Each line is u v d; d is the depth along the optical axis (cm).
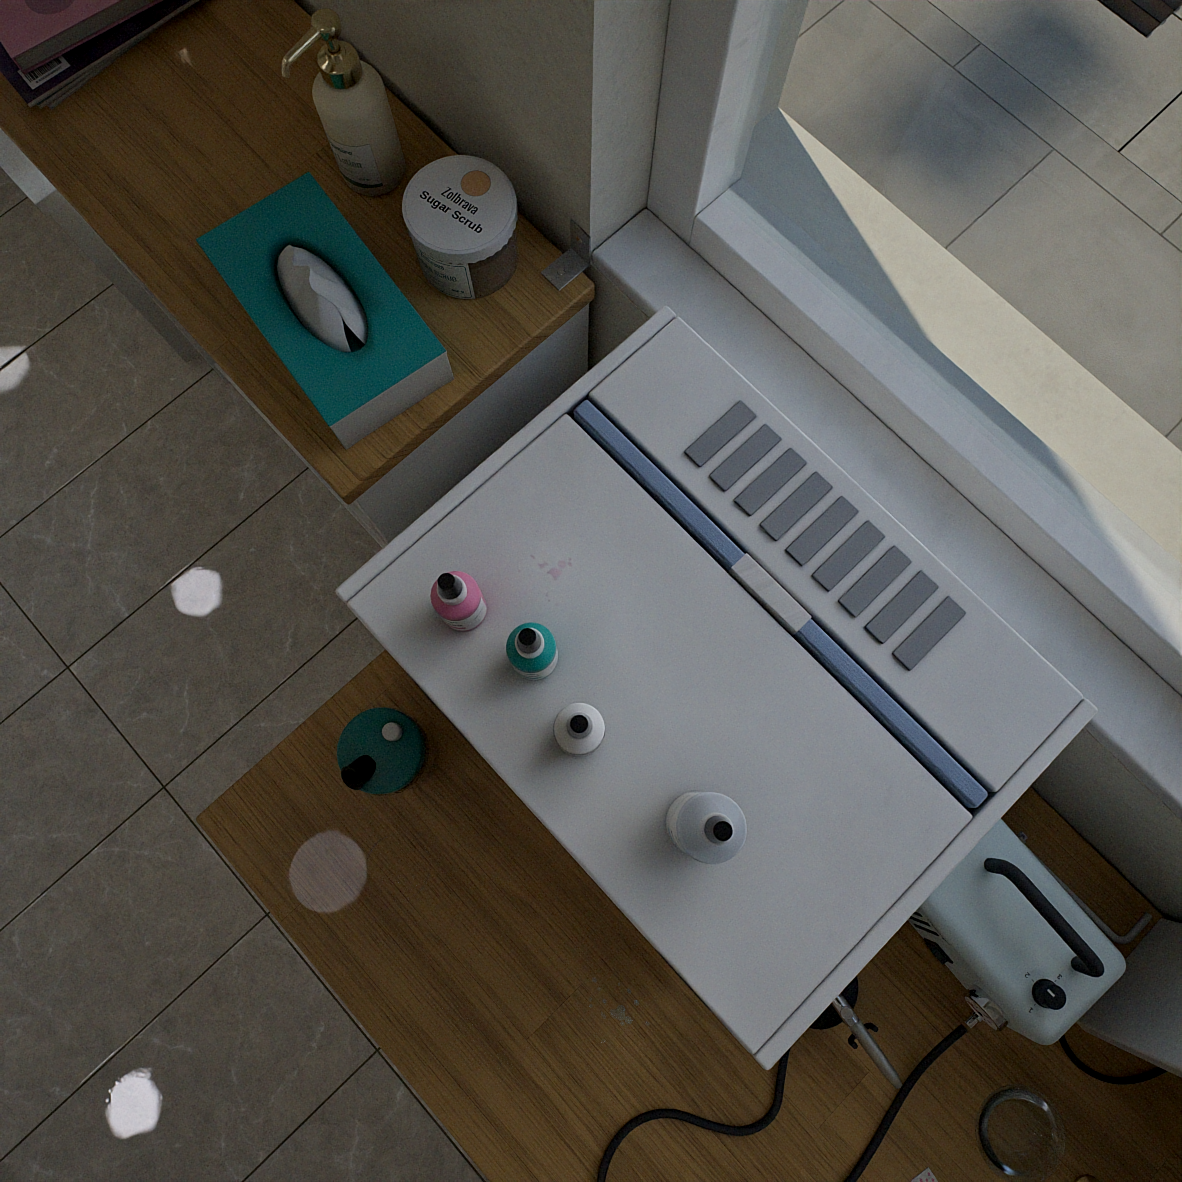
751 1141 75.3
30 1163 141.9
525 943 79.0
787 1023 50.0
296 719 158.9
